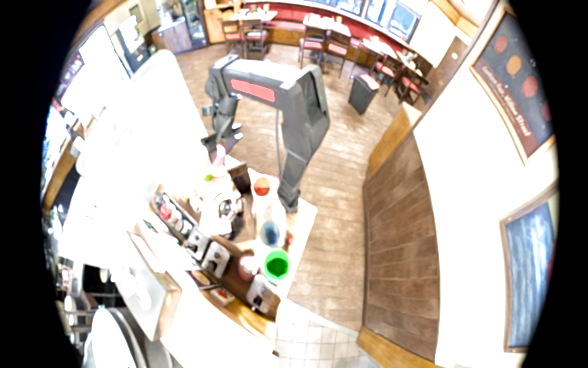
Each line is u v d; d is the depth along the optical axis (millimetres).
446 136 578
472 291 316
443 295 479
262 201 529
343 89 2445
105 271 657
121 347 236
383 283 1047
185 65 2426
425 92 3003
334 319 1204
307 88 223
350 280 1350
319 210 1568
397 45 2542
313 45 2158
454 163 525
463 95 417
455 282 427
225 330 257
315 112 235
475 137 377
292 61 2621
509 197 198
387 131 1472
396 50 2656
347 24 2530
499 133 235
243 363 235
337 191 1673
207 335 243
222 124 354
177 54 2703
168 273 271
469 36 1089
